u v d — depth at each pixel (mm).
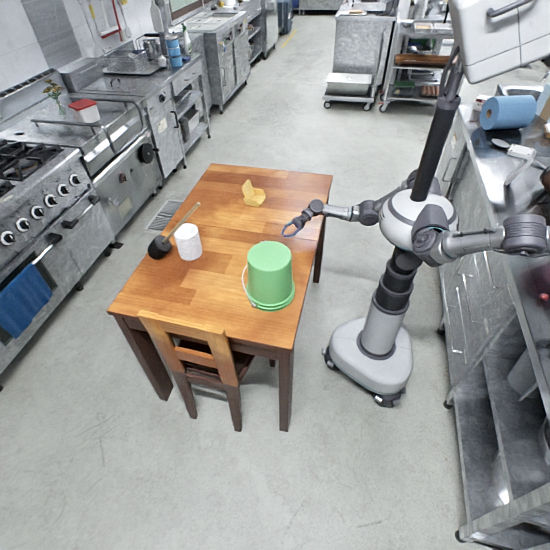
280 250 1209
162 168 3078
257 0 5270
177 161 3316
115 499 1543
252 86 5144
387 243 2643
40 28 2554
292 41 6869
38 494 1567
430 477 1555
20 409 1847
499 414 1241
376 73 4035
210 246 1540
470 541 1344
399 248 1262
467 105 2235
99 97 2655
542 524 1025
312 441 1682
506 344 1354
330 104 4405
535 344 1018
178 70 3043
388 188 3153
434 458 1608
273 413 1785
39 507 1532
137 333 1458
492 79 5001
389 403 1708
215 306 1305
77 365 2019
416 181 1096
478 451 1467
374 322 1549
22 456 1682
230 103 4711
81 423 1784
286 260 1174
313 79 5259
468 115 2129
